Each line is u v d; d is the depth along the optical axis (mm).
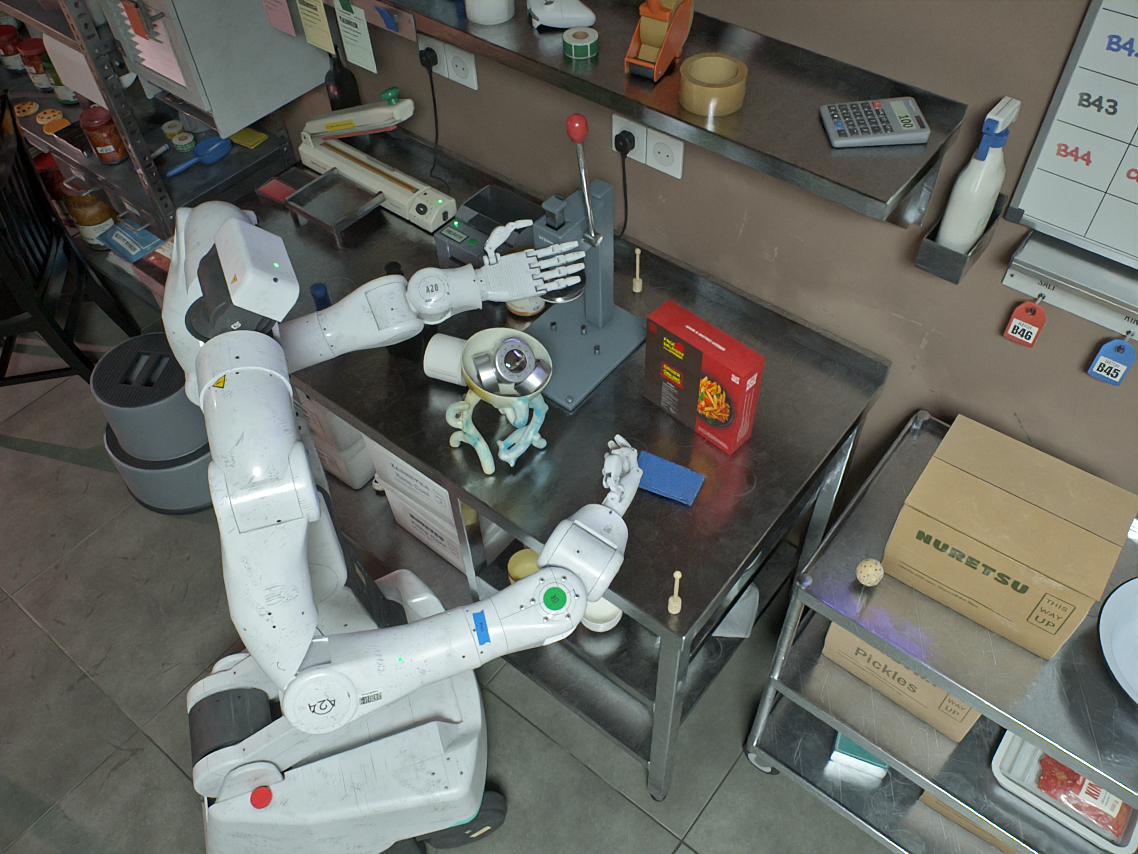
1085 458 1670
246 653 1922
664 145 1827
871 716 1778
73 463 2835
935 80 1409
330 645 1137
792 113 1447
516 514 1639
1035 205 1414
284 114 2701
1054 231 1417
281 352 1119
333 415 2254
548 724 2288
